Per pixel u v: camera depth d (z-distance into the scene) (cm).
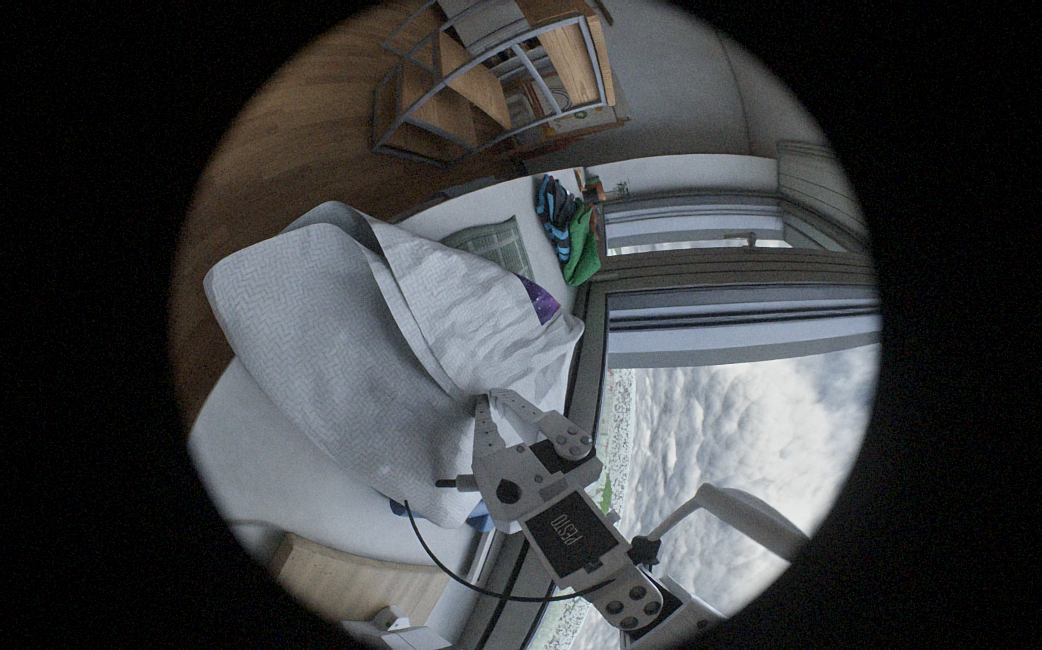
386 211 68.5
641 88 90.8
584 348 42.0
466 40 63.8
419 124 51.4
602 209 129.6
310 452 5.8
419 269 9.1
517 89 124.3
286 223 33.4
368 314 9.5
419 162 79.3
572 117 105.9
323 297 7.2
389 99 48.2
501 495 9.0
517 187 27.9
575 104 56.4
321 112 28.0
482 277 13.0
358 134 47.0
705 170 97.0
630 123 122.6
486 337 14.6
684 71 56.9
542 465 9.1
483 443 10.9
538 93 94.4
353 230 8.3
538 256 33.4
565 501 6.2
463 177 110.9
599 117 102.4
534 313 17.0
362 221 8.3
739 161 75.1
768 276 31.6
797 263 27.4
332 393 6.4
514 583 15.0
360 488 7.6
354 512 6.6
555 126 112.8
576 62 31.8
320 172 39.2
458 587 10.3
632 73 81.7
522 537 19.0
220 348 16.4
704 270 44.4
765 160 59.0
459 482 8.9
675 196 116.2
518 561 16.7
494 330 14.9
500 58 87.6
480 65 47.2
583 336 49.3
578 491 6.4
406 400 9.7
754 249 40.1
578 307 52.9
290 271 5.6
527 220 30.4
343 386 7.0
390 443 7.8
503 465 9.1
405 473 7.7
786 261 30.8
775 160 52.3
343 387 6.9
